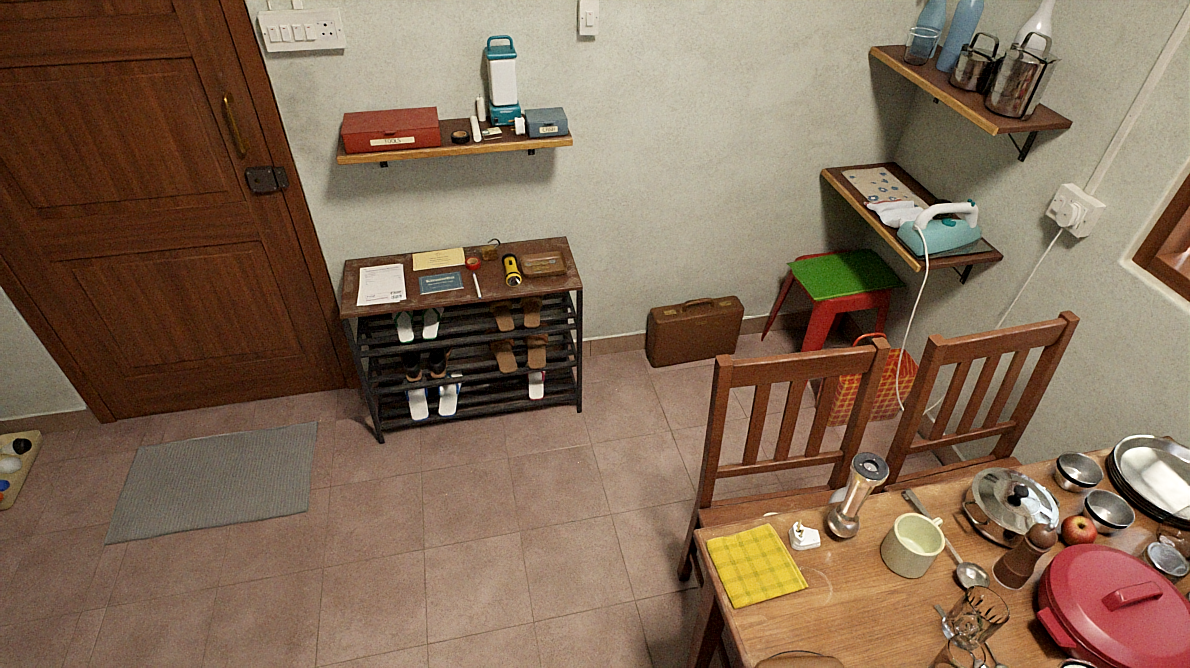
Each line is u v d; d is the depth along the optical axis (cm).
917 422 167.4
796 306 289.3
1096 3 163.2
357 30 179.0
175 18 168.0
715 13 197.6
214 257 213.7
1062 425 189.8
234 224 207.7
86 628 190.6
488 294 211.1
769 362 148.6
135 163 189.2
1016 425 181.9
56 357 223.9
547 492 229.4
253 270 219.9
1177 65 146.9
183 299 221.1
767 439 249.2
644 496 229.1
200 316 226.8
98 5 163.2
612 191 230.3
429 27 182.6
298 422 250.0
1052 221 184.2
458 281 215.2
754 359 148.8
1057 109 177.9
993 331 158.0
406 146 184.5
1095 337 176.0
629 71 203.5
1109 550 122.3
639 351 283.8
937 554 123.0
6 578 201.1
